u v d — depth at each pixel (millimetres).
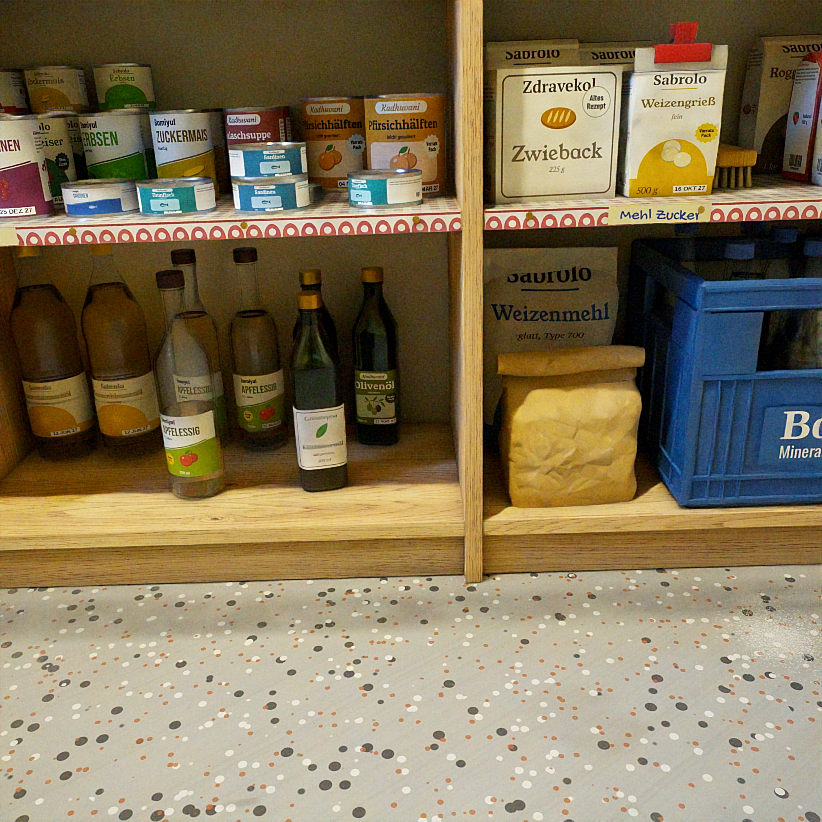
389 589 1014
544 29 1092
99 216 894
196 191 880
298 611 976
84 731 800
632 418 988
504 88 846
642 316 1124
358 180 881
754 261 1208
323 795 716
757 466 977
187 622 963
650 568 1038
